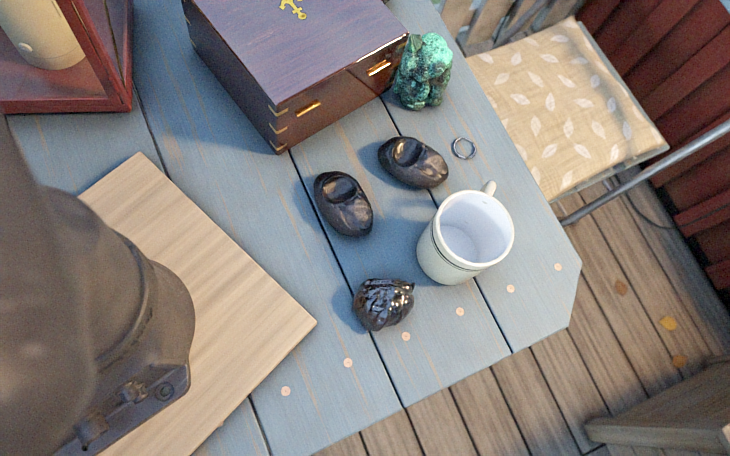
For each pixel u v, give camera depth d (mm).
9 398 140
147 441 461
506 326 568
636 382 1335
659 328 1398
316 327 534
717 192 1371
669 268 1468
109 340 340
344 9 550
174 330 449
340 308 545
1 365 140
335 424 505
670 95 1384
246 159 586
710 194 1392
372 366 530
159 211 534
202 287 515
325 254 563
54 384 153
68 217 277
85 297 202
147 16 629
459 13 1383
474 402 1250
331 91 546
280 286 529
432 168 586
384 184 603
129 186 538
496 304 575
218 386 486
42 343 153
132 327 360
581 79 989
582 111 965
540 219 621
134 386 415
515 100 950
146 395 441
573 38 1035
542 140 934
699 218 1345
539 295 587
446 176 596
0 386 138
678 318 1418
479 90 672
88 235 256
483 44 1638
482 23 1473
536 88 966
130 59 584
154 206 535
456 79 672
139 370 401
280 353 506
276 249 555
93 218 294
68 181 544
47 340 155
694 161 1381
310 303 542
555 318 581
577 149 940
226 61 543
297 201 578
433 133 638
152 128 580
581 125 956
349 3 554
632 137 978
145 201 535
